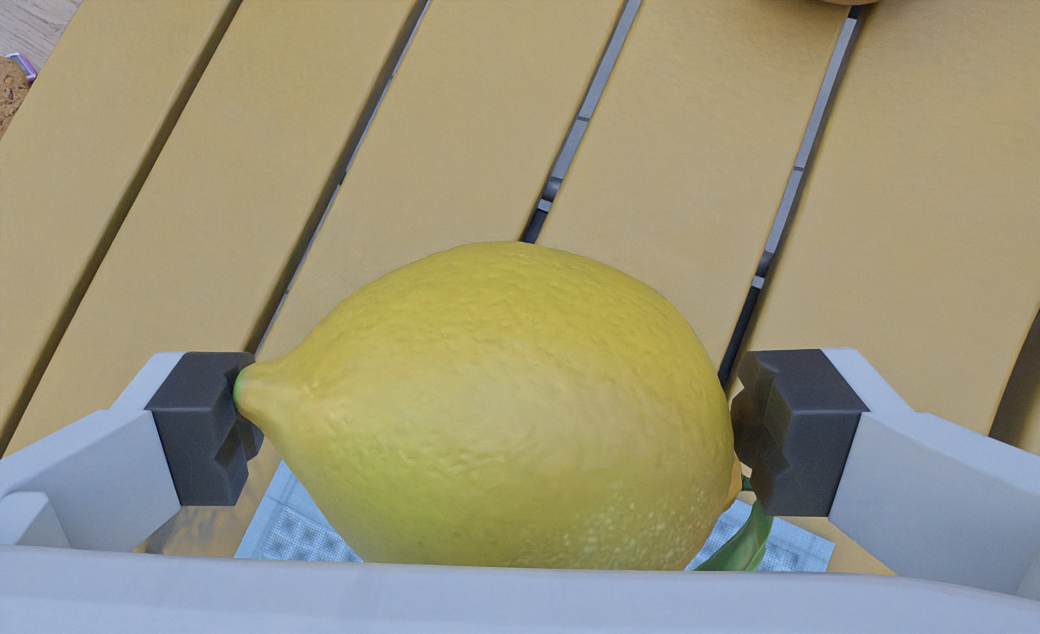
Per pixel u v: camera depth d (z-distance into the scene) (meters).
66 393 0.281
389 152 0.280
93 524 0.084
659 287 0.249
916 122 0.245
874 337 0.232
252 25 0.306
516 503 0.074
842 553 0.219
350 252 0.273
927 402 0.224
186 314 0.279
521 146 0.270
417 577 0.052
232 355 0.100
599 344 0.078
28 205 0.305
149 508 0.091
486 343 0.078
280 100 0.294
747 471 0.230
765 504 0.087
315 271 0.274
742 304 0.243
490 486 0.074
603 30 0.275
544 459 0.073
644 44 0.271
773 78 0.259
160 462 0.091
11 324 0.293
